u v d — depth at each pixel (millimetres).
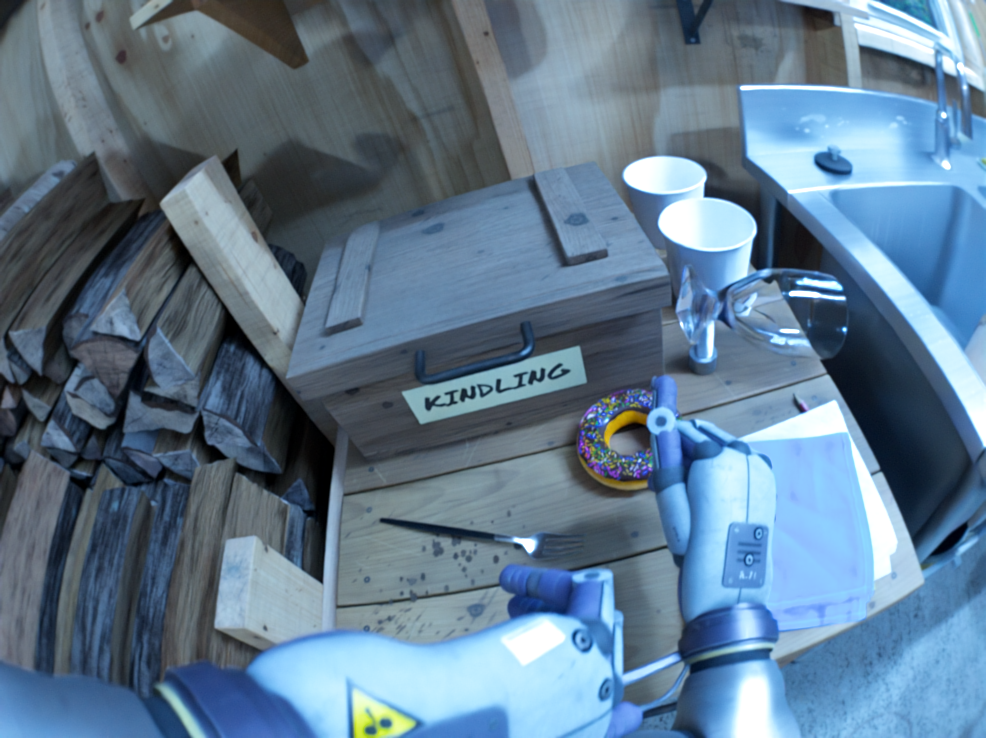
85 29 376
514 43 607
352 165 734
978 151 527
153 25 449
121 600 397
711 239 591
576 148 748
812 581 330
